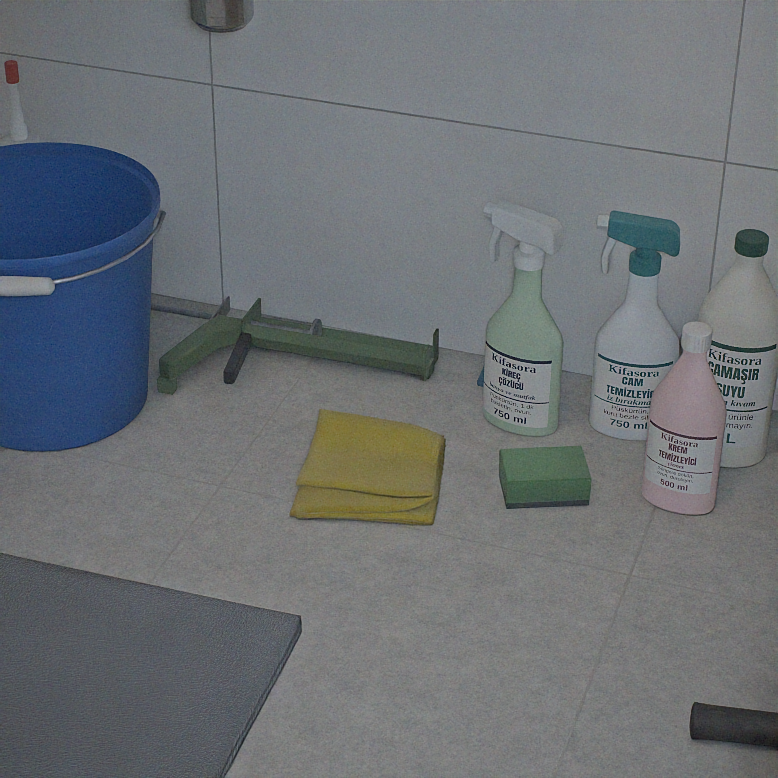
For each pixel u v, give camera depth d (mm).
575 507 1903
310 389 2092
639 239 1887
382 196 2087
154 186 1975
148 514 1887
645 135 1936
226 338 2129
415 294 2143
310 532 1863
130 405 2012
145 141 2158
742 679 1679
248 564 1818
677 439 1844
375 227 2112
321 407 2060
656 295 1929
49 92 2168
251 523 1875
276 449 1989
